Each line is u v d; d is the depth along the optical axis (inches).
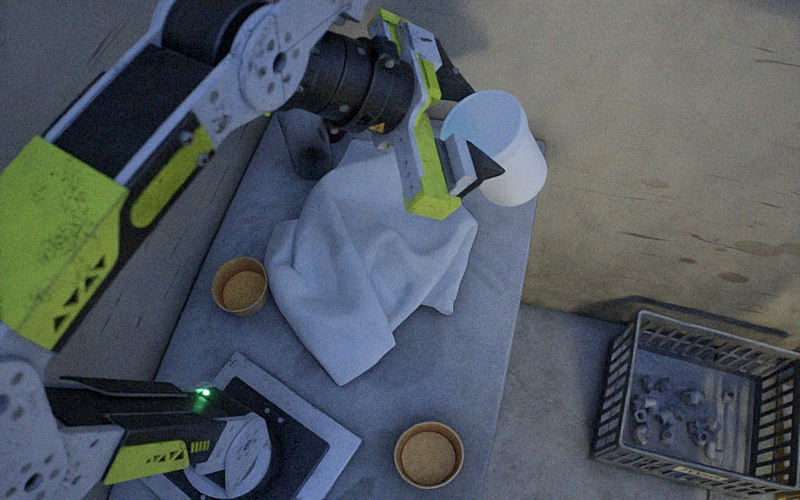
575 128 31.04
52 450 9.61
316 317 25.97
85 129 9.57
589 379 50.24
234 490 20.13
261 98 11.04
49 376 18.86
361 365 25.88
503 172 17.35
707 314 45.96
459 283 27.85
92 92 9.88
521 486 46.09
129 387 14.80
